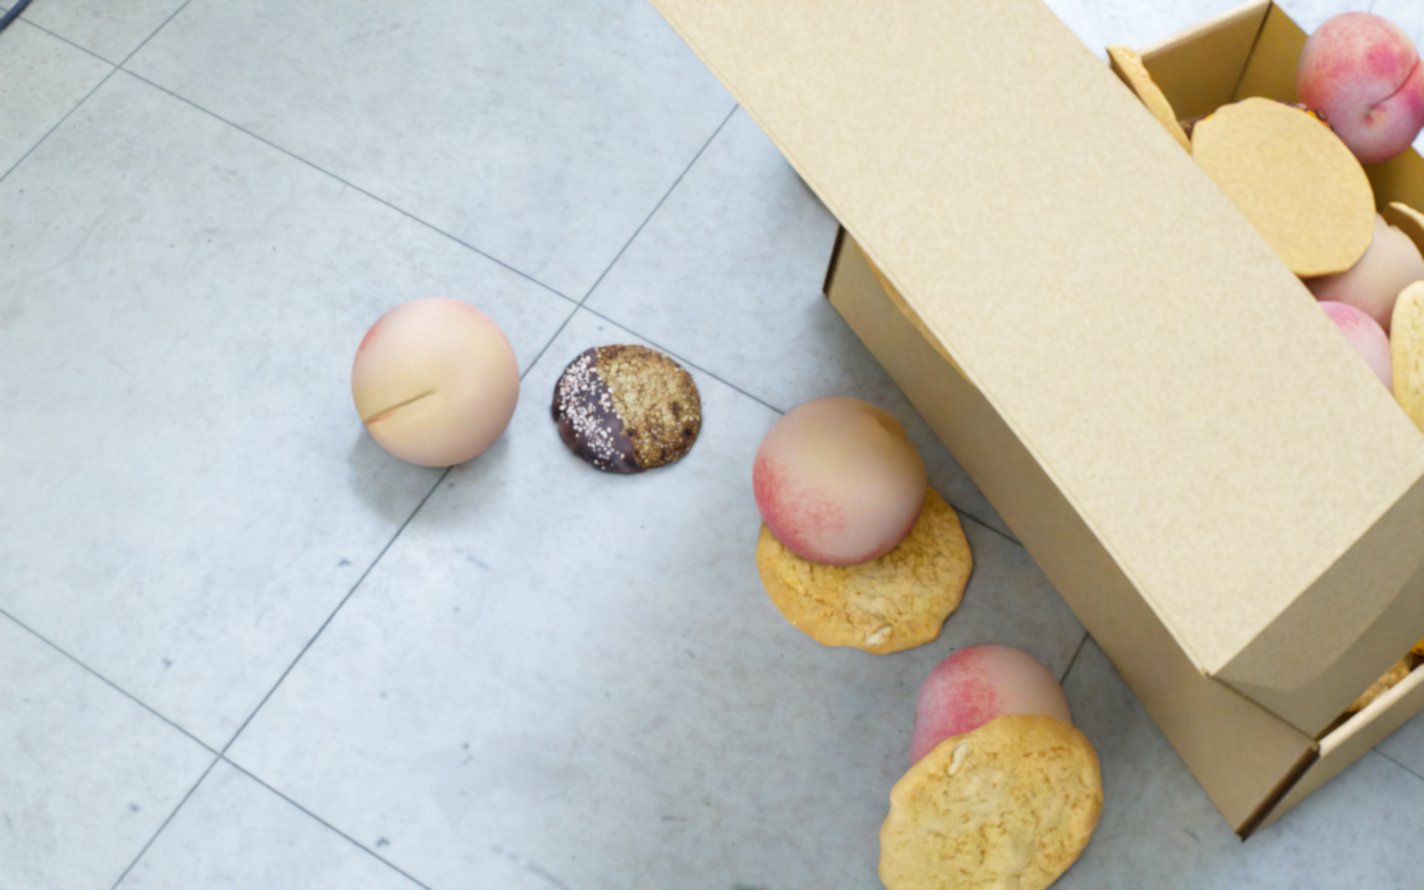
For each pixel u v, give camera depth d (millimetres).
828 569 911
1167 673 848
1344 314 829
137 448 967
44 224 1045
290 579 926
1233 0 1138
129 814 862
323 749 878
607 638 906
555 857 848
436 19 1124
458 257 1028
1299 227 863
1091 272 545
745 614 911
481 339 911
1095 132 546
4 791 869
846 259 974
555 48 1110
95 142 1077
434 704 889
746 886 838
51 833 857
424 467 958
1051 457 550
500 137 1073
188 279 1023
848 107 602
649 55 1106
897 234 589
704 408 974
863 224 597
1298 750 772
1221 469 515
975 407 917
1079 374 546
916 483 868
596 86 1093
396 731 882
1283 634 516
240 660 903
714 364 988
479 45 1112
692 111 1082
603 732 880
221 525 942
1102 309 542
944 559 913
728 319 1004
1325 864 830
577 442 951
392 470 957
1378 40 899
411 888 842
